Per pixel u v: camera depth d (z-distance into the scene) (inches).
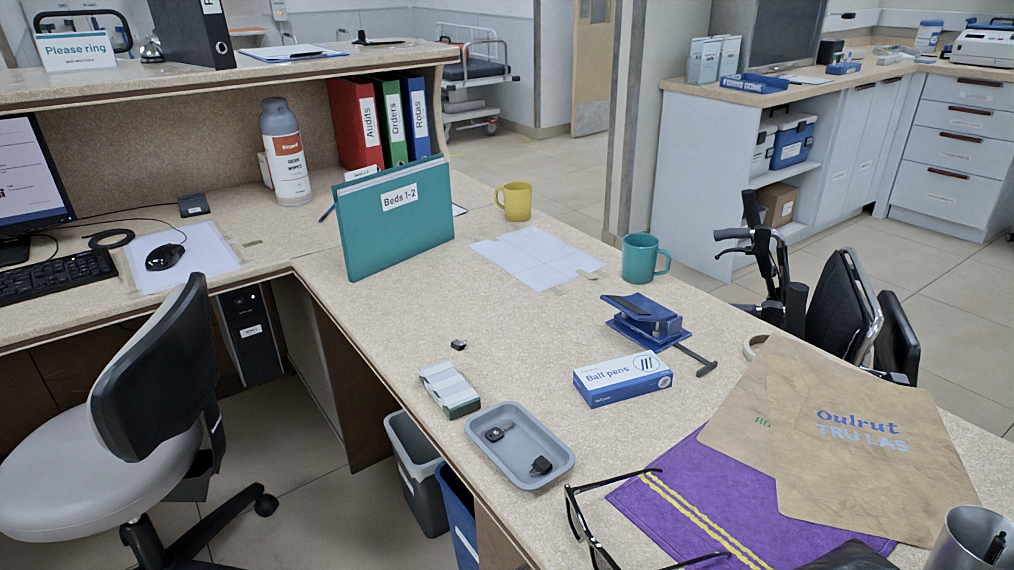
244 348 58.64
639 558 26.91
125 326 72.58
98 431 37.52
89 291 49.98
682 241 117.65
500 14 200.81
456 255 55.23
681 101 107.65
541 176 169.72
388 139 72.13
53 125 61.02
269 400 83.44
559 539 27.85
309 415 80.53
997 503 29.36
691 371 39.12
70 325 46.34
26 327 45.07
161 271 53.07
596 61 198.36
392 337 43.18
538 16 186.04
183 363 41.51
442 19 232.91
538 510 29.34
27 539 41.79
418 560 60.69
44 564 60.91
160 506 67.25
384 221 51.12
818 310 58.70
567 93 205.15
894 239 128.42
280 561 60.81
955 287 109.39
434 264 53.62
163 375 40.23
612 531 28.20
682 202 114.62
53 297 49.15
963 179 122.82
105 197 66.16
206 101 68.45
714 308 46.18
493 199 68.26
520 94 205.03
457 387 36.44
